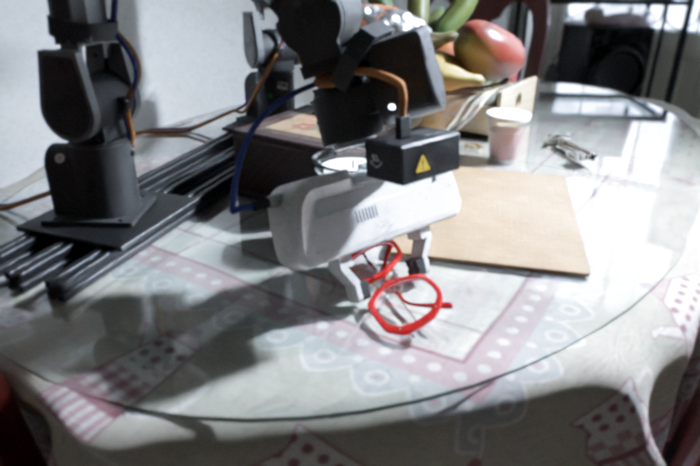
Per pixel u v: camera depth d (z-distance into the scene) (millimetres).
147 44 1066
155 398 436
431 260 638
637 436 499
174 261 632
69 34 564
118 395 438
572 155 906
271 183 747
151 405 429
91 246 635
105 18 588
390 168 469
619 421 487
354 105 519
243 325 525
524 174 859
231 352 491
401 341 506
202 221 725
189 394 440
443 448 454
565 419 478
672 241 677
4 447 453
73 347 492
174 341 503
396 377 459
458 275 609
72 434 407
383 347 498
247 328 521
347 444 431
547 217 721
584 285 593
